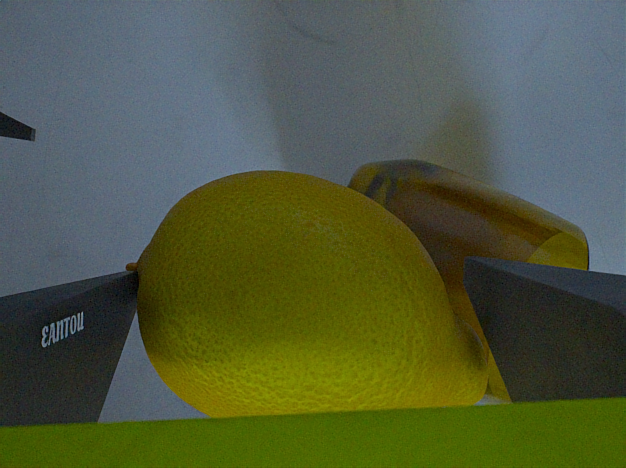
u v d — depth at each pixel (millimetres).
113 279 98
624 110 247
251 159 249
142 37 245
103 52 246
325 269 86
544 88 247
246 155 249
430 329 91
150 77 247
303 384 85
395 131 248
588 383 64
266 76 247
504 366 91
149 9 244
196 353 88
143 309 94
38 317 69
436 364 93
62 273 253
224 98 247
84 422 82
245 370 86
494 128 248
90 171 250
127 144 249
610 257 252
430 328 91
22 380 65
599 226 251
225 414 92
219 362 86
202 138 249
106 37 245
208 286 87
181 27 245
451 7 244
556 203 250
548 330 74
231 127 248
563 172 249
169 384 97
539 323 76
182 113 248
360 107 247
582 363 65
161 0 244
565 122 248
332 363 85
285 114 248
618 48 245
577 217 251
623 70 246
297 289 85
